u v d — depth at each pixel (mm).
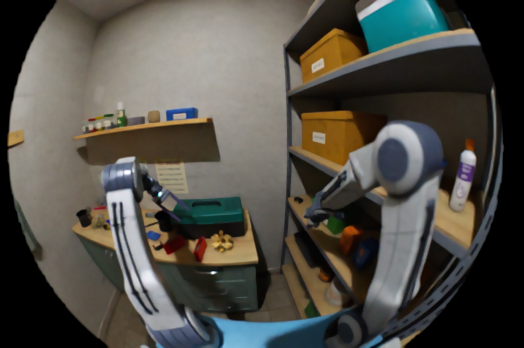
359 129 490
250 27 799
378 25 247
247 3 755
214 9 734
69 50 312
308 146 778
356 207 630
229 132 905
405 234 100
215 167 929
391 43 234
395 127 126
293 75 897
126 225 180
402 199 118
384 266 115
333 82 487
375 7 217
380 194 278
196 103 846
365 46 448
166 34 721
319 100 950
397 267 91
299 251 912
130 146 817
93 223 526
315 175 1041
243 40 813
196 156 900
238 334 161
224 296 633
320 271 649
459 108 157
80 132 658
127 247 155
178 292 580
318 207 363
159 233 676
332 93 708
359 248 390
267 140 946
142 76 752
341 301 404
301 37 662
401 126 117
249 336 156
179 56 772
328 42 488
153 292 125
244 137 923
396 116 503
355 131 489
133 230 183
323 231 633
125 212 193
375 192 295
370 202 684
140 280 127
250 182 978
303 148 841
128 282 112
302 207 876
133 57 707
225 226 688
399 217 117
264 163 969
